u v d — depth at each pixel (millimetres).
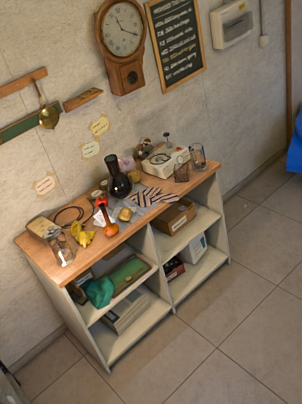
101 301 2254
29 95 2008
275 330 2433
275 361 2286
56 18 1957
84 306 2276
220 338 2471
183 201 2617
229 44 2678
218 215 2621
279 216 3175
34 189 2218
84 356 2582
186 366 2379
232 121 3130
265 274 2770
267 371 2252
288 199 3304
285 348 2332
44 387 2475
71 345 2668
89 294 2297
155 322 2562
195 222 2617
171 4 2354
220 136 3101
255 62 3054
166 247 2498
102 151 2425
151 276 2595
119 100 2371
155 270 2385
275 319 2489
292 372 2218
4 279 2302
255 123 3337
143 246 2401
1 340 2444
